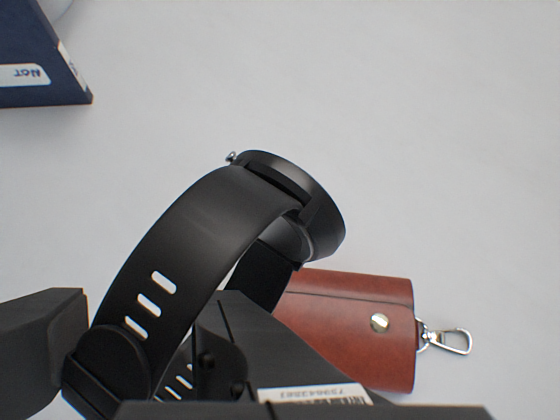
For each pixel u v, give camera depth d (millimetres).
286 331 91
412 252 301
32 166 343
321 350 250
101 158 344
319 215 117
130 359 89
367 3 411
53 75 337
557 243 300
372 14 404
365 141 342
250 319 97
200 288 89
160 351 89
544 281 289
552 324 277
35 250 311
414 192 321
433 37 389
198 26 405
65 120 362
